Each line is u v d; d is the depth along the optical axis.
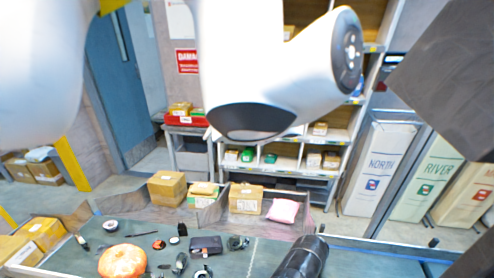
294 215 1.445
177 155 2.480
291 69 0.225
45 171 2.937
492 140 0.265
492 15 0.358
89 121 2.792
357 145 2.265
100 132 2.894
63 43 0.179
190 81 2.284
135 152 3.466
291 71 0.226
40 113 0.184
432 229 2.368
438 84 0.401
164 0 1.916
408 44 1.782
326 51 0.217
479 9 0.393
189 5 0.236
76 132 2.648
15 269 0.816
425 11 1.651
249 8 0.206
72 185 3.066
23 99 0.172
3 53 0.155
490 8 0.369
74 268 0.948
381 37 1.662
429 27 0.524
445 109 0.358
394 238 2.280
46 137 0.205
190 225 1.196
